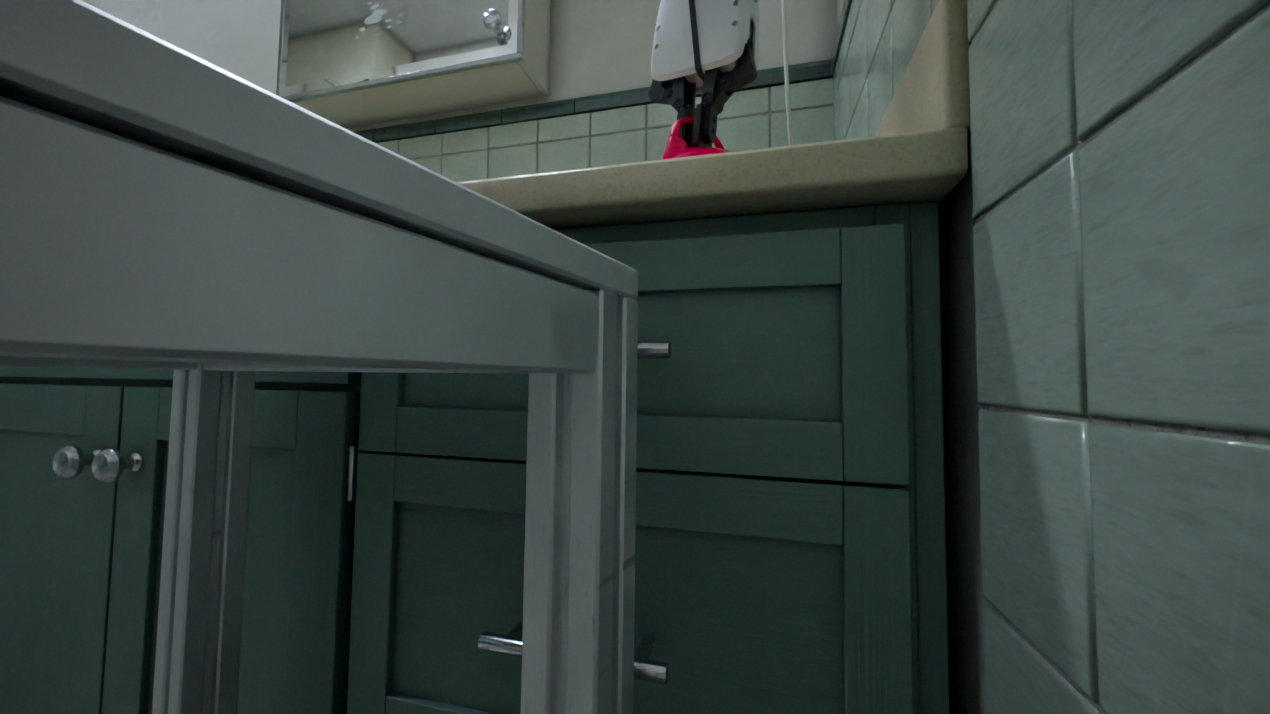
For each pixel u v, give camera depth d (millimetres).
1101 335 189
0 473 605
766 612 355
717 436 364
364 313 120
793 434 350
